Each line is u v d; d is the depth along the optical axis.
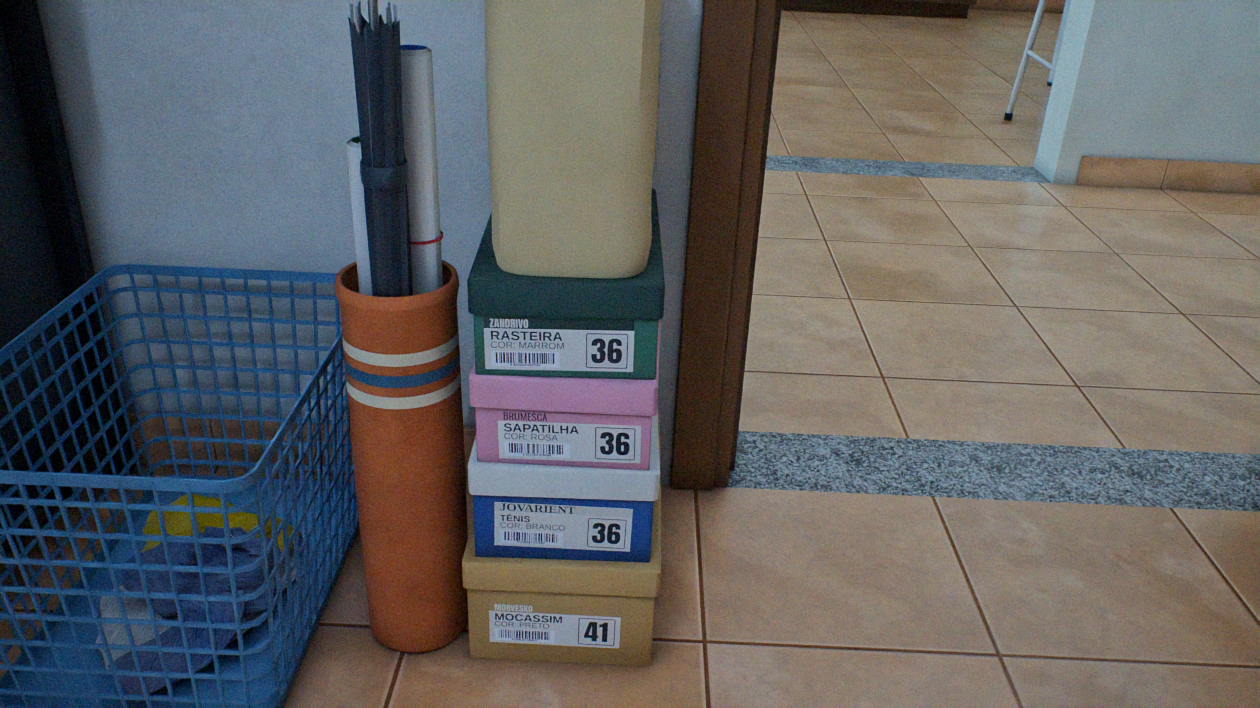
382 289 0.897
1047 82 3.862
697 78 1.139
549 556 1.029
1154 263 2.213
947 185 2.665
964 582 1.224
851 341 1.805
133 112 1.170
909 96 3.598
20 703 0.997
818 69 3.962
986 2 5.639
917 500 1.374
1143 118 2.638
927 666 1.096
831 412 1.577
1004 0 5.632
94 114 1.172
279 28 1.124
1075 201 2.586
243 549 1.115
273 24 1.122
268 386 1.328
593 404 0.946
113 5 1.117
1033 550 1.286
